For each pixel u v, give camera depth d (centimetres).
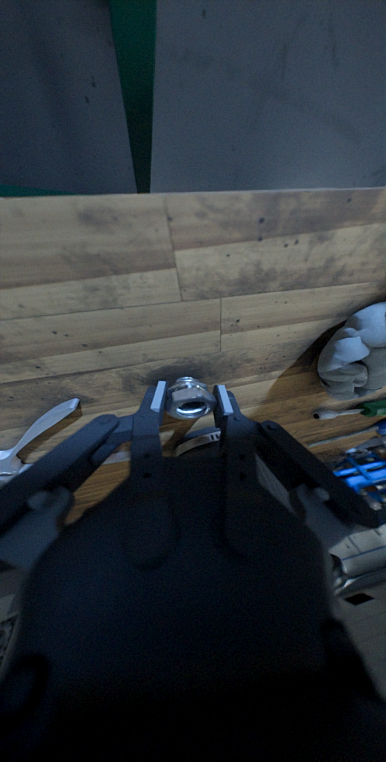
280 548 5.1
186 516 5.5
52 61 38.7
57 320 8.6
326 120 52.2
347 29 42.5
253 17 39.3
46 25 36.0
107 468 25.1
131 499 5.3
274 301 10.1
